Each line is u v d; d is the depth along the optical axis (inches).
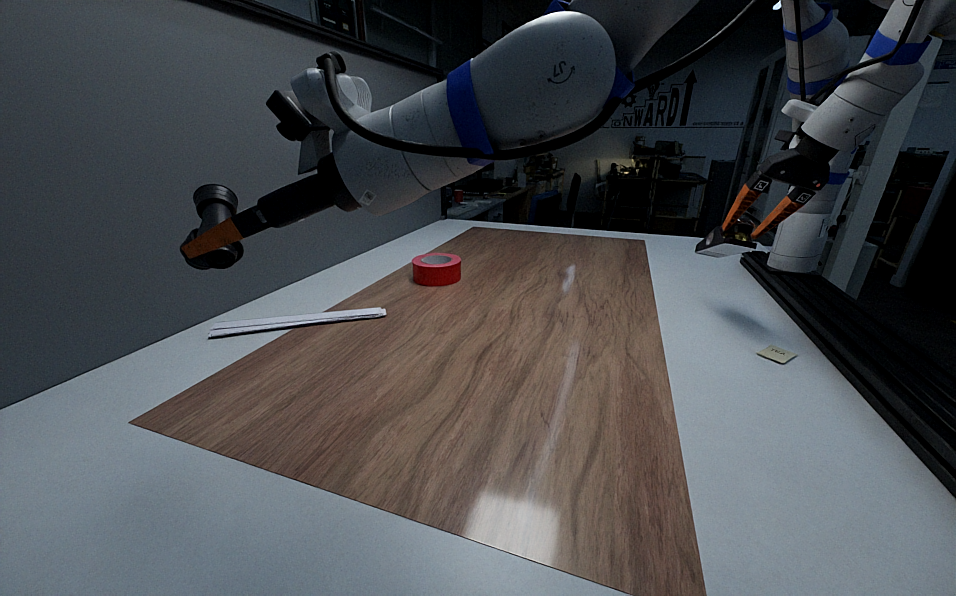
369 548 13.88
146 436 19.01
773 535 14.42
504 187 167.45
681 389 22.81
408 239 56.16
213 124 29.51
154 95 25.62
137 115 24.89
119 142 24.19
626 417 20.43
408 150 9.90
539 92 9.43
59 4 20.92
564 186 279.09
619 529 14.57
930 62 67.09
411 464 17.42
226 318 31.40
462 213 108.73
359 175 11.48
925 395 19.77
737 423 20.10
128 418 20.21
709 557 13.65
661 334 29.23
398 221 56.46
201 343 27.58
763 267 39.48
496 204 128.22
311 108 10.73
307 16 77.79
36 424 19.75
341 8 85.73
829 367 25.11
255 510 15.27
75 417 20.26
